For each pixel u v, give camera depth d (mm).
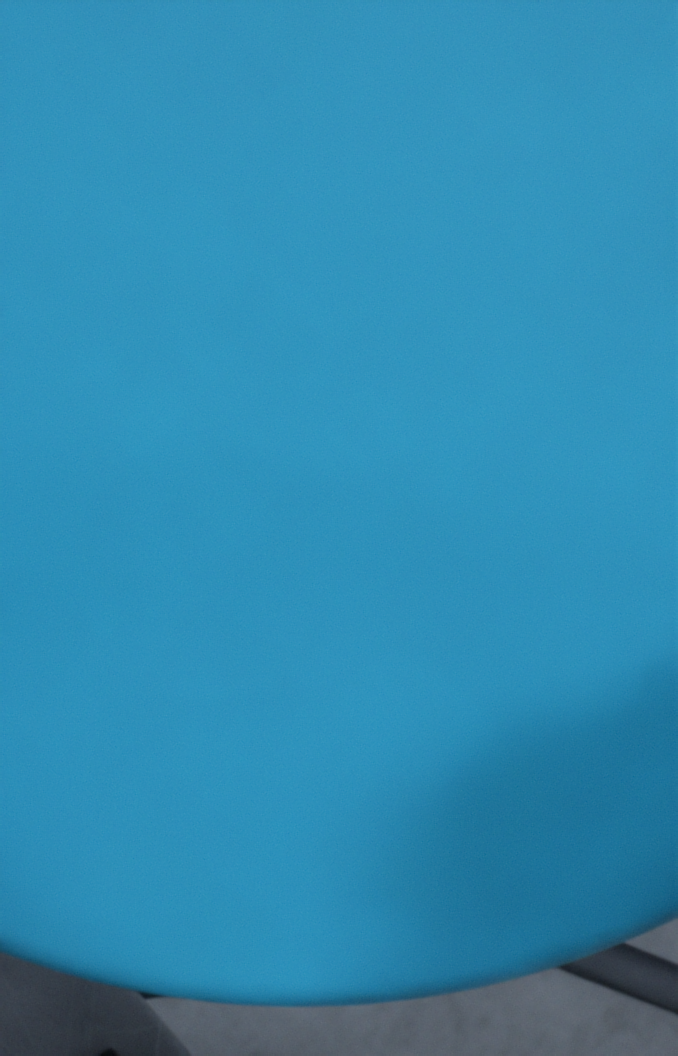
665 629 117
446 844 119
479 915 121
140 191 108
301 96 107
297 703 116
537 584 115
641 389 113
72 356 110
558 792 119
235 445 112
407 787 118
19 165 107
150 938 120
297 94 107
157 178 108
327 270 110
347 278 110
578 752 118
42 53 105
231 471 112
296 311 110
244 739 117
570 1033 326
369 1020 315
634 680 117
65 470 112
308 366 111
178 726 116
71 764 116
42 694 115
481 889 120
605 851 120
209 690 116
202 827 118
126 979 121
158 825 118
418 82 107
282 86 107
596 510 114
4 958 280
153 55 106
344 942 121
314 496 113
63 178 107
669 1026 331
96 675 115
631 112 108
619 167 109
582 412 113
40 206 108
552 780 119
